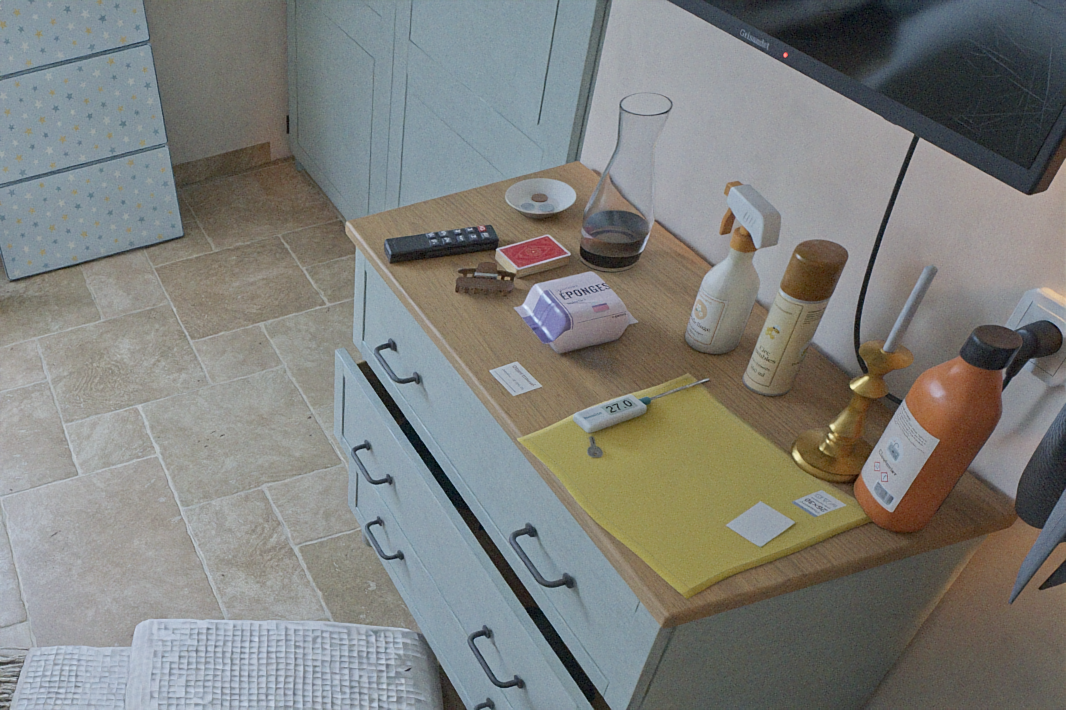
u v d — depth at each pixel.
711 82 1.421
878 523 1.132
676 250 1.532
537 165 1.971
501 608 1.470
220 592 2.241
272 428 2.580
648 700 1.260
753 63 1.340
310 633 1.978
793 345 1.239
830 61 1.051
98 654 2.131
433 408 1.611
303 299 2.936
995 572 1.198
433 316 1.504
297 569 2.255
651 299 1.462
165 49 3.148
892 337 1.082
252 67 3.256
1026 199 1.044
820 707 1.408
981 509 1.136
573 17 1.738
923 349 1.210
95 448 2.621
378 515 2.035
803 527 1.151
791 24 1.085
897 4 0.962
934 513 1.104
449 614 1.685
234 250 3.159
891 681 1.402
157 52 3.149
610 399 1.335
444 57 2.216
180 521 2.404
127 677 2.077
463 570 1.582
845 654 1.306
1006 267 1.084
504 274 1.513
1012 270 1.078
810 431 1.231
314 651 1.952
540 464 1.280
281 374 2.721
